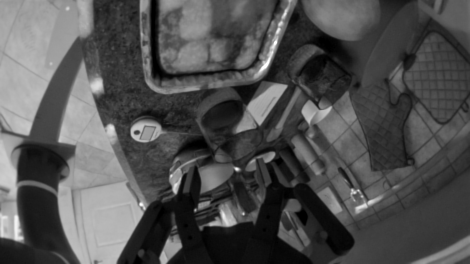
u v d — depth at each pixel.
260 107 0.358
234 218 0.727
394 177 0.373
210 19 0.141
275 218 0.087
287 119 0.473
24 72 0.443
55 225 0.205
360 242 0.390
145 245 0.081
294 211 0.114
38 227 0.156
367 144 0.422
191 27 0.140
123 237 1.465
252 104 0.337
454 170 0.196
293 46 0.260
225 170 0.357
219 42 0.168
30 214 0.152
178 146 0.336
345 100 0.497
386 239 0.289
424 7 0.174
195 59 0.171
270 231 0.079
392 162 0.348
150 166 0.343
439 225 0.145
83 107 0.931
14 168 0.184
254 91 0.311
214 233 0.088
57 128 0.330
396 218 0.338
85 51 0.126
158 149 0.312
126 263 0.065
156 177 0.392
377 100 0.369
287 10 0.153
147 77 0.146
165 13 0.119
